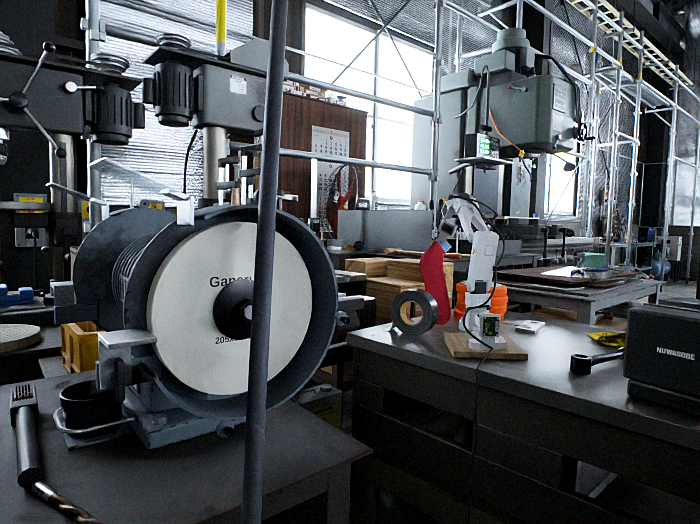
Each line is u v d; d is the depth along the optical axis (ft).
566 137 11.105
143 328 1.571
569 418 2.512
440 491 3.223
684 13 29.453
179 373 1.613
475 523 3.018
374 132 14.700
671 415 2.205
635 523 2.281
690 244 28.446
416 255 6.384
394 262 5.681
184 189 6.332
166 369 1.682
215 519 1.496
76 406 1.925
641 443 2.250
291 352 1.928
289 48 11.871
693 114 30.046
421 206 13.311
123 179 9.699
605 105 26.443
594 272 5.997
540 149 11.327
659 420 2.155
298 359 1.993
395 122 15.313
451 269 5.495
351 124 11.154
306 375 1.886
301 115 10.175
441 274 4.109
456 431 5.024
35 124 4.631
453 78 12.147
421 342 3.509
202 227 1.730
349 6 13.330
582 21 23.615
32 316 4.684
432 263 4.099
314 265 1.995
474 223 3.537
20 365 3.912
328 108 10.652
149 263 1.611
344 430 6.129
